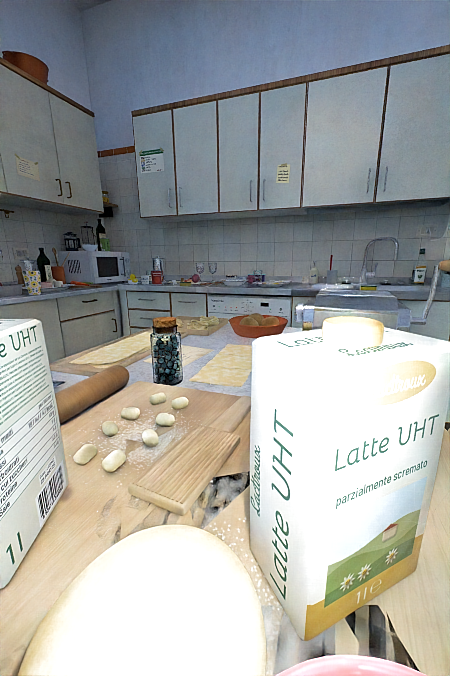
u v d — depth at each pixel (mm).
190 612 130
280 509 166
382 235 2196
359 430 139
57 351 1913
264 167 2044
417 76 1668
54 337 1884
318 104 1854
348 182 1899
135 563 152
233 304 2081
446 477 287
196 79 2370
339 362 131
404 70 1681
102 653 119
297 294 1897
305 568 150
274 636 167
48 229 2428
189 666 116
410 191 1802
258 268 2563
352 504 149
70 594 147
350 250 2291
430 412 161
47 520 242
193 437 336
